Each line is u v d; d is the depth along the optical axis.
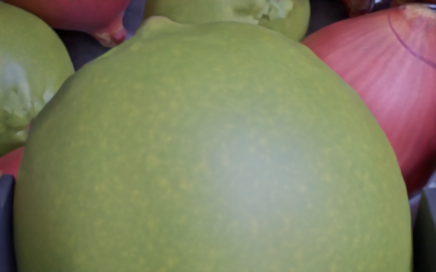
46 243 0.100
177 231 0.092
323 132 0.099
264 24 0.257
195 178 0.092
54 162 0.100
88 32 0.310
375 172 0.103
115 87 0.099
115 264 0.093
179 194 0.092
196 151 0.093
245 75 0.099
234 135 0.095
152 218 0.092
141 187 0.093
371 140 0.105
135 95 0.097
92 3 0.283
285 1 0.259
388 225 0.103
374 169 0.103
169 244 0.092
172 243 0.092
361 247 0.099
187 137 0.094
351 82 0.241
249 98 0.097
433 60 0.245
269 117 0.097
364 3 0.309
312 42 0.258
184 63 0.099
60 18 0.287
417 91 0.241
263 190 0.093
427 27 0.247
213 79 0.098
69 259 0.097
